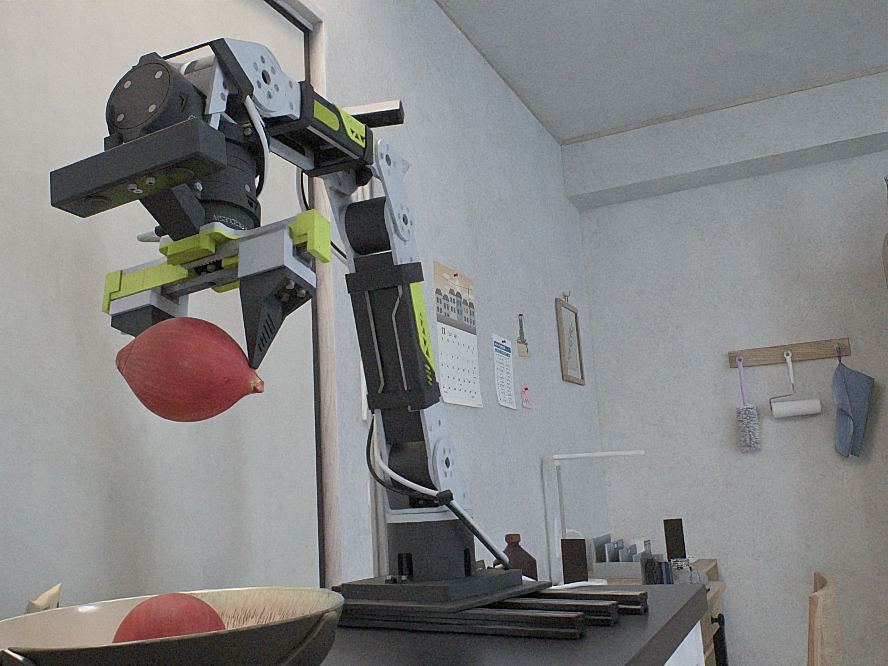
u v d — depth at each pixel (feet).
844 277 10.017
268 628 1.503
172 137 1.723
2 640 1.750
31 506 3.243
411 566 2.885
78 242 3.627
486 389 7.520
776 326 10.258
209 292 4.371
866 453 9.638
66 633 1.925
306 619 1.575
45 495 3.307
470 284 7.503
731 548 10.096
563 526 8.319
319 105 2.405
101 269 3.725
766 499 10.013
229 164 2.022
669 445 10.585
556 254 10.227
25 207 3.403
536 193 9.796
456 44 8.014
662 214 11.070
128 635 1.609
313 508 4.966
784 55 9.182
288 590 2.085
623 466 10.790
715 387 10.455
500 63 8.978
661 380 10.750
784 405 9.904
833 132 9.695
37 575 3.226
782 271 10.325
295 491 4.825
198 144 1.696
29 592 3.185
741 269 10.536
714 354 10.520
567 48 8.752
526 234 9.228
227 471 4.311
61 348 3.471
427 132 7.081
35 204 3.449
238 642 1.469
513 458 7.911
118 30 4.022
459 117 7.823
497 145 8.728
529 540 8.008
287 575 4.651
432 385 2.863
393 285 2.795
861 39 8.938
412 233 2.888
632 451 8.101
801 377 10.052
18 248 3.346
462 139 7.817
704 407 10.474
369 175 3.000
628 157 10.701
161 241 1.953
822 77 9.758
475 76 8.390
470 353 7.280
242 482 4.407
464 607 2.549
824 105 9.782
